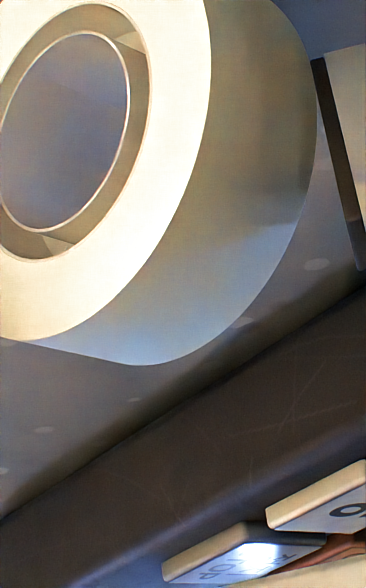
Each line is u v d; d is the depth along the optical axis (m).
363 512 0.305
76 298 0.153
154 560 0.331
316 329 0.285
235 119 0.148
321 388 0.280
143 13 0.157
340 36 0.202
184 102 0.148
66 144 0.180
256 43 0.155
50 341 0.158
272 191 0.154
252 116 0.150
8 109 0.173
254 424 0.296
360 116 0.153
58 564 0.350
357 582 0.092
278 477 0.290
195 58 0.148
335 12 0.196
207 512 0.306
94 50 0.170
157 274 0.149
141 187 0.150
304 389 0.285
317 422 0.280
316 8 0.195
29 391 0.309
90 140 0.183
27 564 0.362
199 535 0.318
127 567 0.333
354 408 0.271
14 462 0.352
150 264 0.147
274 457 0.289
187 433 0.315
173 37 0.152
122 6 0.160
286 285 0.281
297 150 0.156
